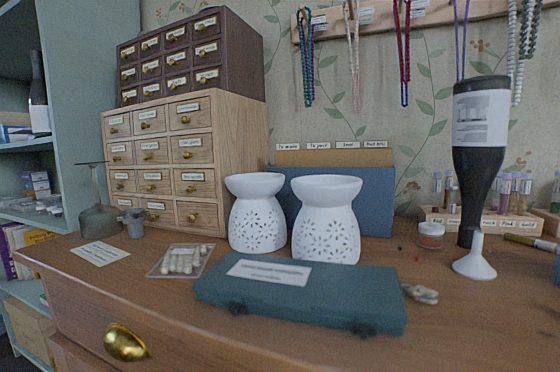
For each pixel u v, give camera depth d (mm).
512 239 352
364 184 417
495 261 297
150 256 381
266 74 603
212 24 445
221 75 457
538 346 169
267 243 382
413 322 208
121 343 308
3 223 942
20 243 943
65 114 536
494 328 189
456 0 408
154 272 329
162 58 506
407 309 227
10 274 956
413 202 520
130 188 538
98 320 358
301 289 242
